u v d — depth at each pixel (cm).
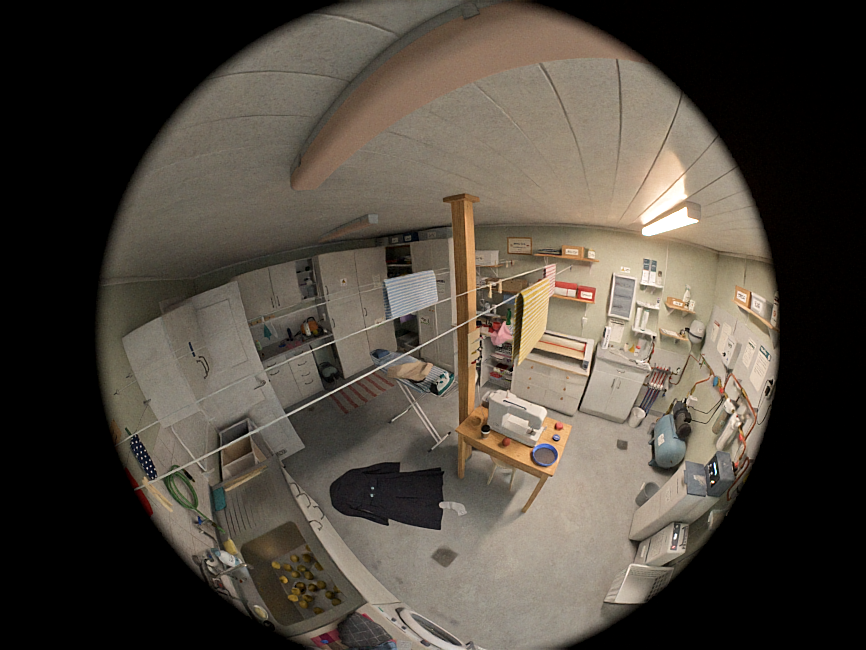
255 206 57.8
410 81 13.8
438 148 47.6
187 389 59.5
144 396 34.6
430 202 124.1
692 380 130.6
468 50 8.5
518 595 63.8
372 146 41.4
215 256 116.6
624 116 16.2
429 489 165.0
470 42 7.4
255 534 48.8
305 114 20.8
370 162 51.7
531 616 43.3
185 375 59.6
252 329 253.7
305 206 82.8
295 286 270.3
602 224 166.5
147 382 37.4
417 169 63.6
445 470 185.9
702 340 121.7
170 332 52.5
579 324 239.8
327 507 139.6
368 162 51.5
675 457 96.6
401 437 230.2
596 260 182.0
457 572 90.3
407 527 129.6
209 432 102.6
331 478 171.6
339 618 23.4
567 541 95.3
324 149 27.5
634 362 171.8
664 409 171.0
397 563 97.9
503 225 263.6
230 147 18.7
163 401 45.6
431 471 184.9
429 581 83.9
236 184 34.5
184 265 88.9
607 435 185.5
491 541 112.6
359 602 33.4
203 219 42.8
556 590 58.3
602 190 66.5
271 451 161.0
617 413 191.6
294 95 14.7
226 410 132.4
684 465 59.6
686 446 99.8
